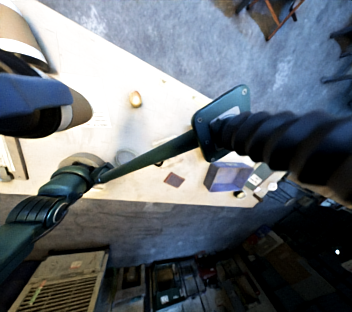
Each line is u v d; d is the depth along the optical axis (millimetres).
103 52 266
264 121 54
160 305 2427
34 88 59
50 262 1657
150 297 2803
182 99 364
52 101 69
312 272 3159
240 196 696
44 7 216
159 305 2422
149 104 347
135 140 394
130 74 299
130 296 2393
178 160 445
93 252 1931
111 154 398
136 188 507
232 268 4184
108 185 461
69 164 335
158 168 481
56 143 338
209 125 89
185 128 418
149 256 2902
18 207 190
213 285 3308
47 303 1434
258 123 59
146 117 364
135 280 2989
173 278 3307
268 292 3738
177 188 561
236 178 636
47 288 1535
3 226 170
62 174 282
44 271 1561
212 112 84
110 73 288
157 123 383
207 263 4036
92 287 1678
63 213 229
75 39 246
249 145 59
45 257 1708
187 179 561
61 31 236
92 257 1868
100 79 288
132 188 501
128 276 2767
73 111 104
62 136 333
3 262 136
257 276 4105
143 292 2512
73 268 1681
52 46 243
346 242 2824
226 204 791
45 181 388
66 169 290
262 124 54
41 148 335
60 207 225
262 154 57
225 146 83
